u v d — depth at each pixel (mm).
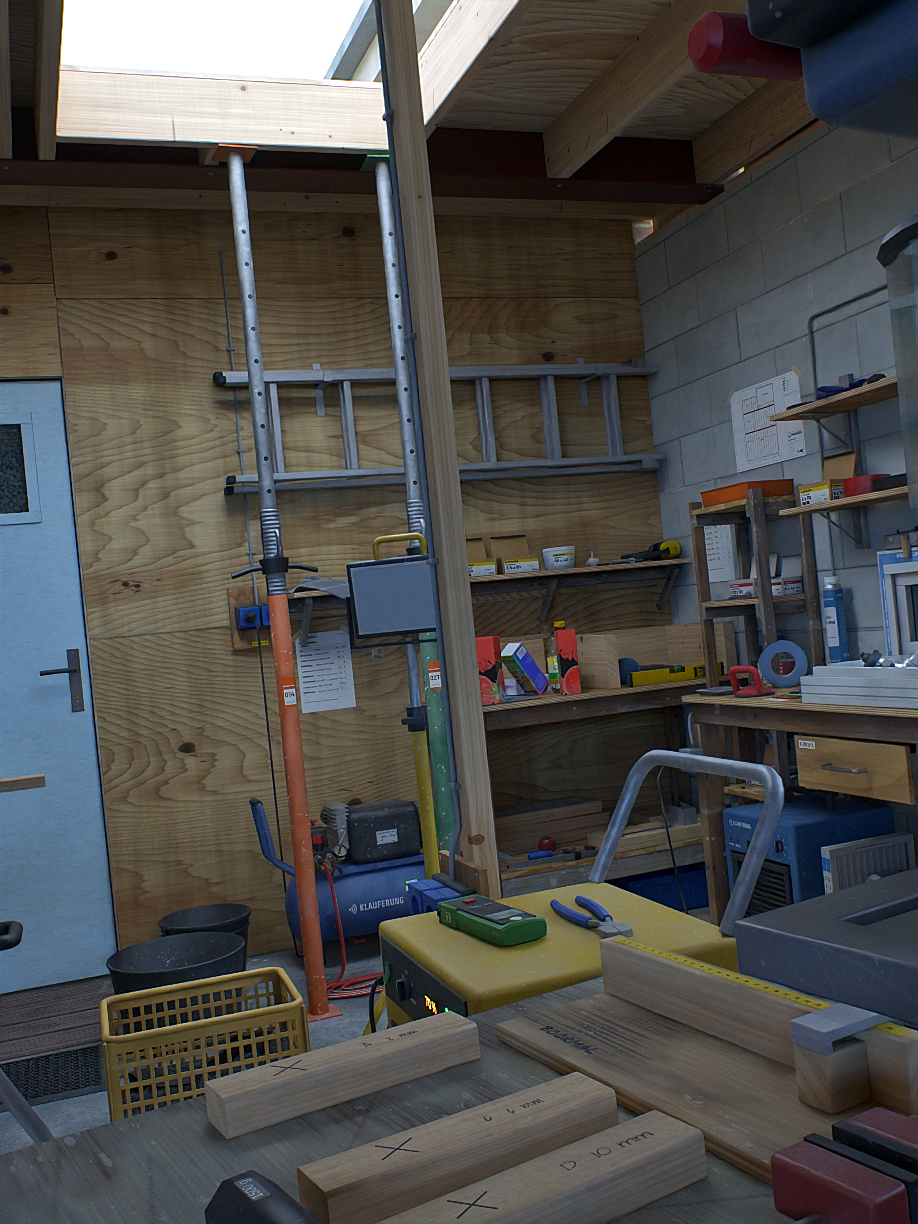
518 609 4776
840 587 3877
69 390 4212
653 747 4965
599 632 4829
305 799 3638
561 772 4817
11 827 4131
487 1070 875
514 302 4814
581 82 3850
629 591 4950
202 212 4394
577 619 4864
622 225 4996
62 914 4179
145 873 4247
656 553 4781
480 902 1710
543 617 4757
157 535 4301
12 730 4143
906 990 373
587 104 3893
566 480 4868
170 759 4290
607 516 4926
